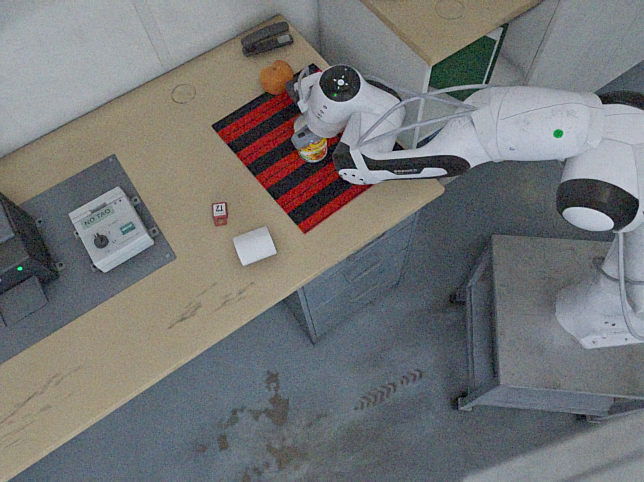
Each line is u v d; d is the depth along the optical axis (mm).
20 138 1299
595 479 1567
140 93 1377
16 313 1045
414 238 1955
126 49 1285
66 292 1128
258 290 1111
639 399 1301
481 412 1668
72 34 1173
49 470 1653
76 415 1013
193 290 1118
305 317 1480
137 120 1336
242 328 1831
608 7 1546
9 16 1065
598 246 1314
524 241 1330
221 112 1335
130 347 1069
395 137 910
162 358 1055
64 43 1178
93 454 1668
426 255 1922
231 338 1817
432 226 1974
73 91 1287
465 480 1583
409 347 1772
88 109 1354
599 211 683
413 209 1185
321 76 859
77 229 1138
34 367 1060
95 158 1289
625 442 1608
